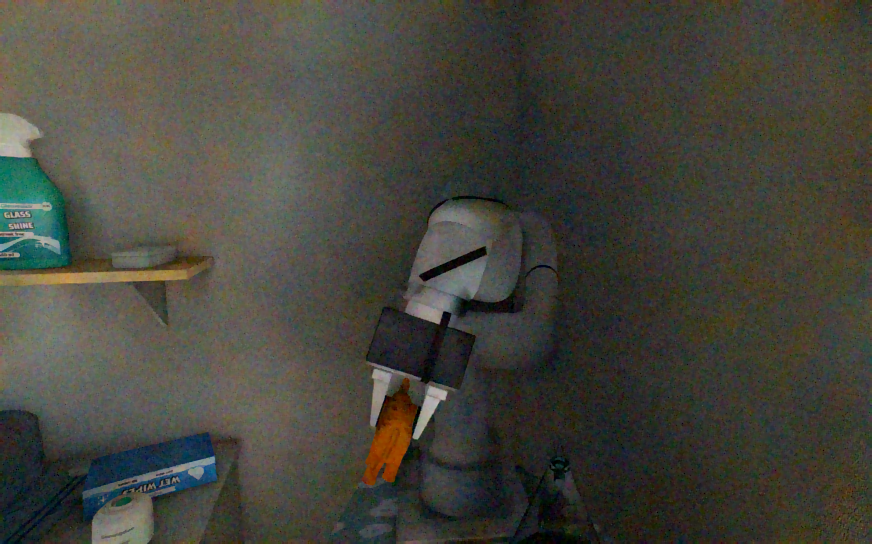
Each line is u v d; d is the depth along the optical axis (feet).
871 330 1.204
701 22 1.707
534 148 3.191
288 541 3.564
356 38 3.162
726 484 1.664
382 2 3.164
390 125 3.287
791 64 1.381
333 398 3.480
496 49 3.368
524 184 3.379
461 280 1.744
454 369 1.754
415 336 1.753
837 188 1.265
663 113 1.926
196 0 2.932
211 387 3.284
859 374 1.234
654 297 2.020
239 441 3.302
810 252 1.339
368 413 3.554
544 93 3.016
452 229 1.763
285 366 3.372
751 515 1.569
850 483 1.282
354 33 3.154
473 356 2.113
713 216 1.686
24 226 2.554
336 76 3.169
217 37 2.986
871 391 1.215
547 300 2.166
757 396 1.527
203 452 2.852
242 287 3.233
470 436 2.181
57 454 3.139
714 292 1.693
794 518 1.430
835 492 1.317
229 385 3.308
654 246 2.009
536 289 2.211
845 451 1.282
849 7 1.256
